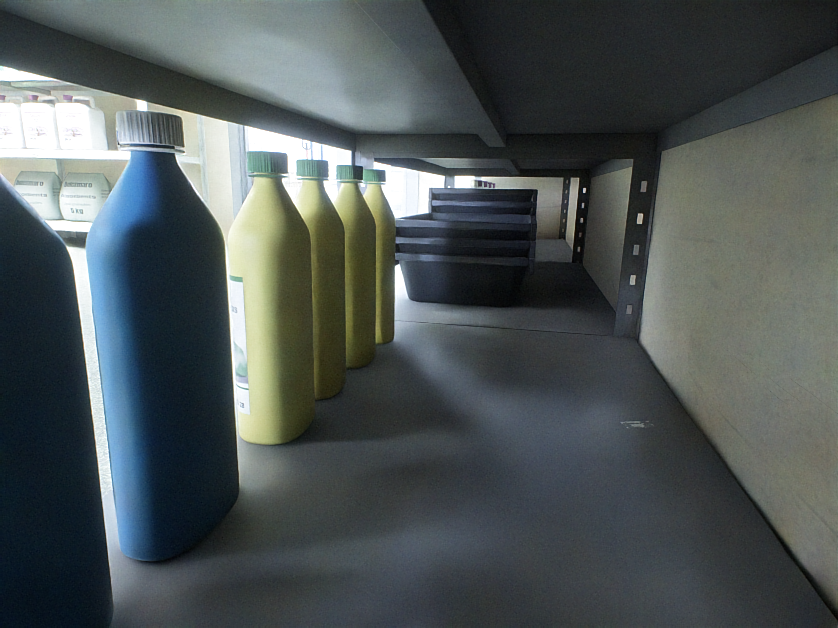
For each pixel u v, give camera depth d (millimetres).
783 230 407
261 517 383
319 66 417
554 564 341
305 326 495
